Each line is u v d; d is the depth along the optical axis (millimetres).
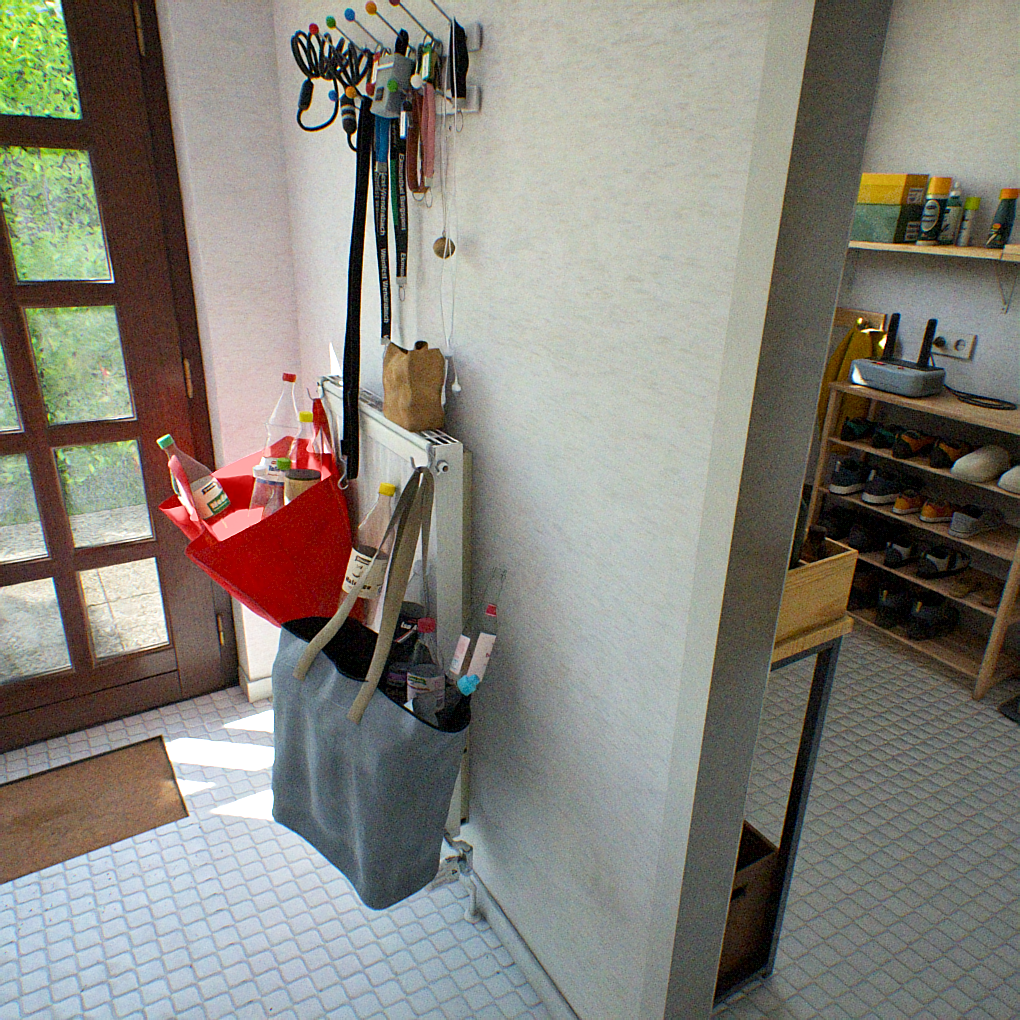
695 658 1043
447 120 1328
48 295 1961
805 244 844
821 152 811
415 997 1632
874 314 3003
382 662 1359
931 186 2579
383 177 1454
